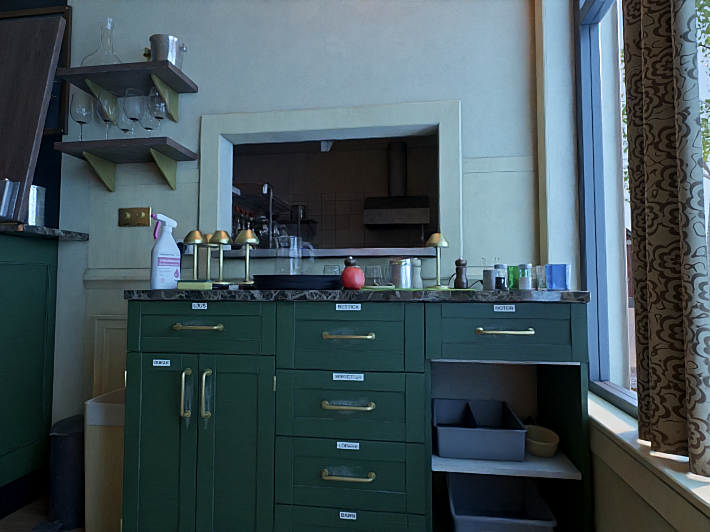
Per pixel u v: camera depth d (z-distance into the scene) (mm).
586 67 1531
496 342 1209
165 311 1351
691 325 814
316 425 1265
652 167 935
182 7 1942
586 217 1505
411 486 1217
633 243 1012
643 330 987
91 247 1937
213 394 1315
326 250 1708
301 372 1279
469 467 1229
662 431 906
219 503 1298
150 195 1909
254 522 1280
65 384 1927
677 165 845
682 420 890
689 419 813
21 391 1788
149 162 1925
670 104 921
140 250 1902
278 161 5996
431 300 1217
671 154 916
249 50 1885
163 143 1667
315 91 1832
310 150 5879
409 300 1226
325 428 1261
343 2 1835
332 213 5842
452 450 1285
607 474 1094
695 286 812
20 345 1785
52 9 2018
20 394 1784
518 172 1689
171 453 1328
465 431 1280
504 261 1679
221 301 1327
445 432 1288
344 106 1810
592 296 1488
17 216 1601
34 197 1835
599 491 1144
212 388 1316
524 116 1703
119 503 1531
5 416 1718
